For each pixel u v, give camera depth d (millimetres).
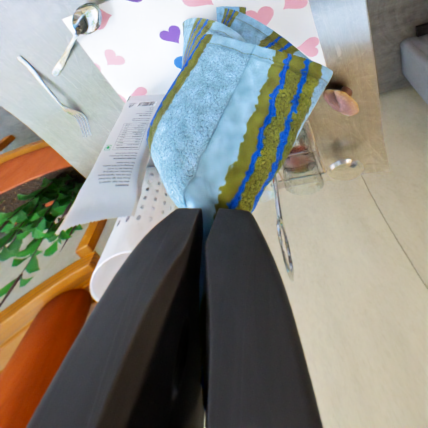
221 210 117
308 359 870
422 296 880
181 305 95
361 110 438
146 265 93
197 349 112
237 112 167
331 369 857
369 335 863
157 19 367
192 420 109
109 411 77
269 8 352
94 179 292
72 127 491
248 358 75
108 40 388
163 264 92
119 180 288
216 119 165
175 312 93
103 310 87
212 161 147
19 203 1049
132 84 427
